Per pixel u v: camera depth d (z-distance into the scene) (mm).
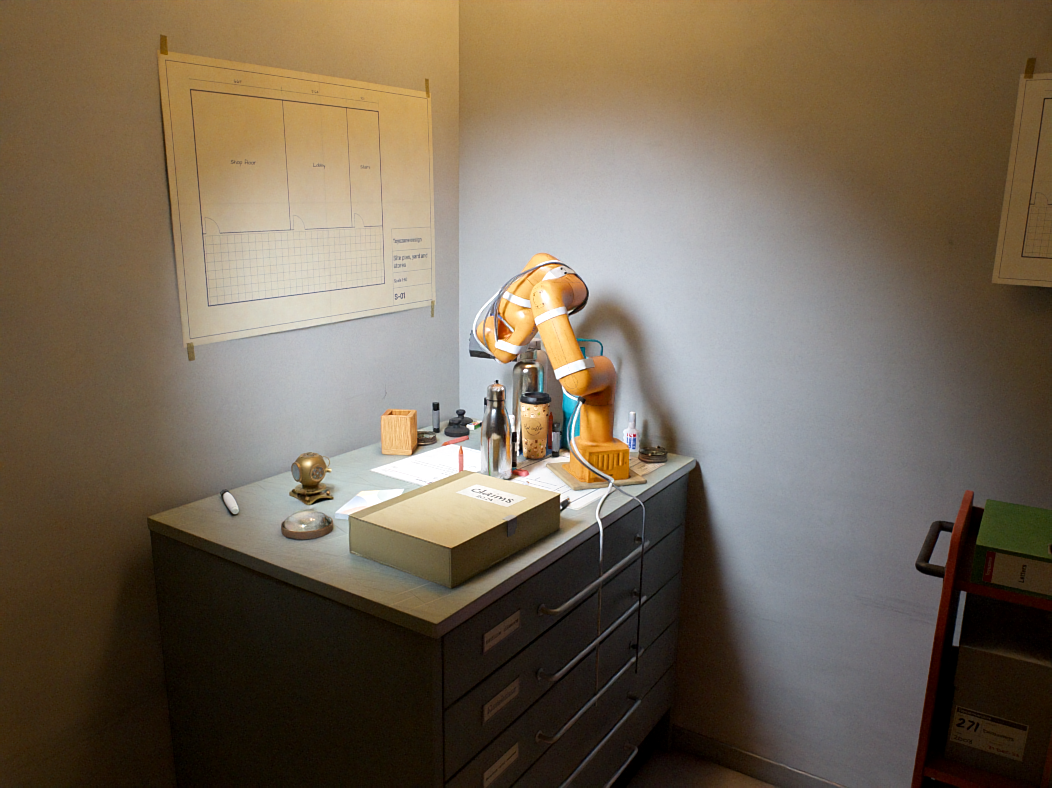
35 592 1490
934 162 1701
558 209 2222
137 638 1684
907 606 1891
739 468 2064
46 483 1483
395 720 1334
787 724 2112
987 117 1632
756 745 2173
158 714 1750
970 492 1642
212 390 1766
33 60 1366
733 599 2137
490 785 1454
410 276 2261
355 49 1982
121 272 1554
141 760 1727
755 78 1873
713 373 2059
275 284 1867
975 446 1752
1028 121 1593
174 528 1594
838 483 1932
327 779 1468
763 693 2135
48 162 1411
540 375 2103
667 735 2272
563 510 1719
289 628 1449
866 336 1839
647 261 2105
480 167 2339
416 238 2261
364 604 1319
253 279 1814
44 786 1547
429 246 2313
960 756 1476
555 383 2327
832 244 1845
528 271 1892
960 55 1639
